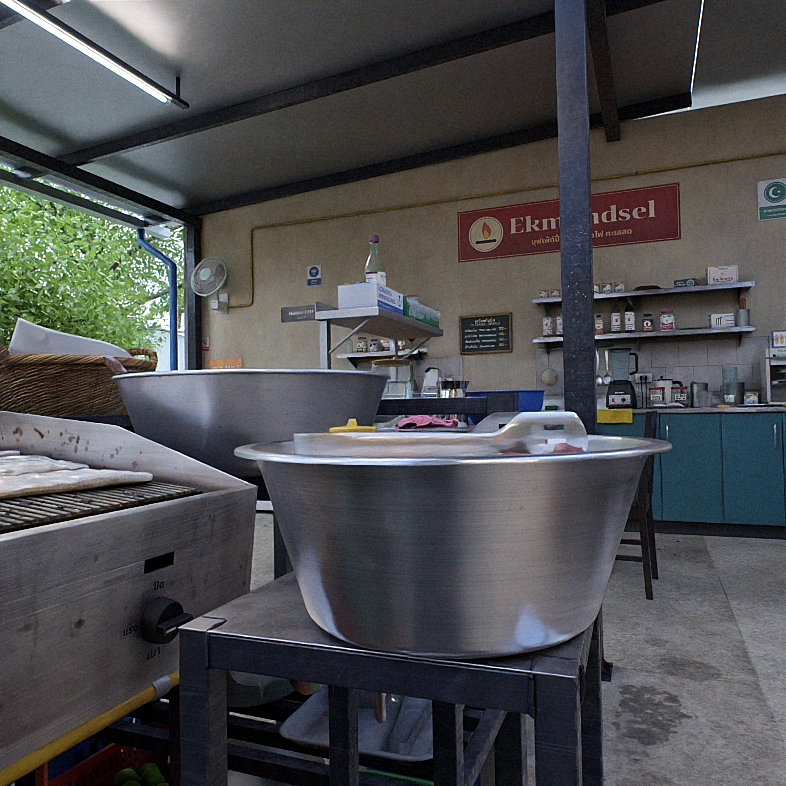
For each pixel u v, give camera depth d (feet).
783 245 15.609
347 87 14.218
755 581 10.749
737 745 5.627
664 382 15.860
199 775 1.507
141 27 12.176
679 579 10.956
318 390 2.919
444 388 6.295
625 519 1.413
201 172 19.124
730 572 11.346
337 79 14.257
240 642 1.474
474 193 18.532
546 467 1.177
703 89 16.048
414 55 13.578
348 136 17.381
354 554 1.269
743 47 14.180
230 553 2.362
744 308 15.318
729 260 16.042
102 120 15.619
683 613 9.182
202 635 1.510
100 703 1.834
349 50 13.380
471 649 1.263
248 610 1.654
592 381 7.172
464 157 18.662
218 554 2.295
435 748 2.667
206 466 2.576
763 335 15.737
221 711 1.554
